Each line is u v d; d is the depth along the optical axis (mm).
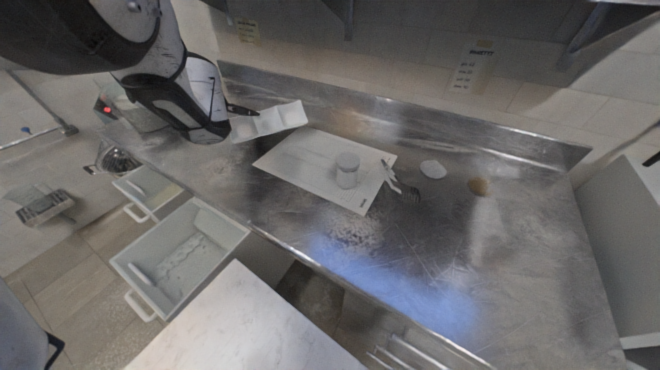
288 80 1030
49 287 1233
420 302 415
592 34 461
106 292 1217
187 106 303
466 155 743
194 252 864
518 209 576
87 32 83
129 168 1413
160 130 858
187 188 641
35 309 1151
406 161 720
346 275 452
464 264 469
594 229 561
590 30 476
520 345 366
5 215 1193
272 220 551
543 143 664
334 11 647
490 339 372
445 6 595
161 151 759
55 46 81
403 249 494
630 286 428
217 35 1106
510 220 551
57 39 79
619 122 561
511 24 551
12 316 96
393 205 586
